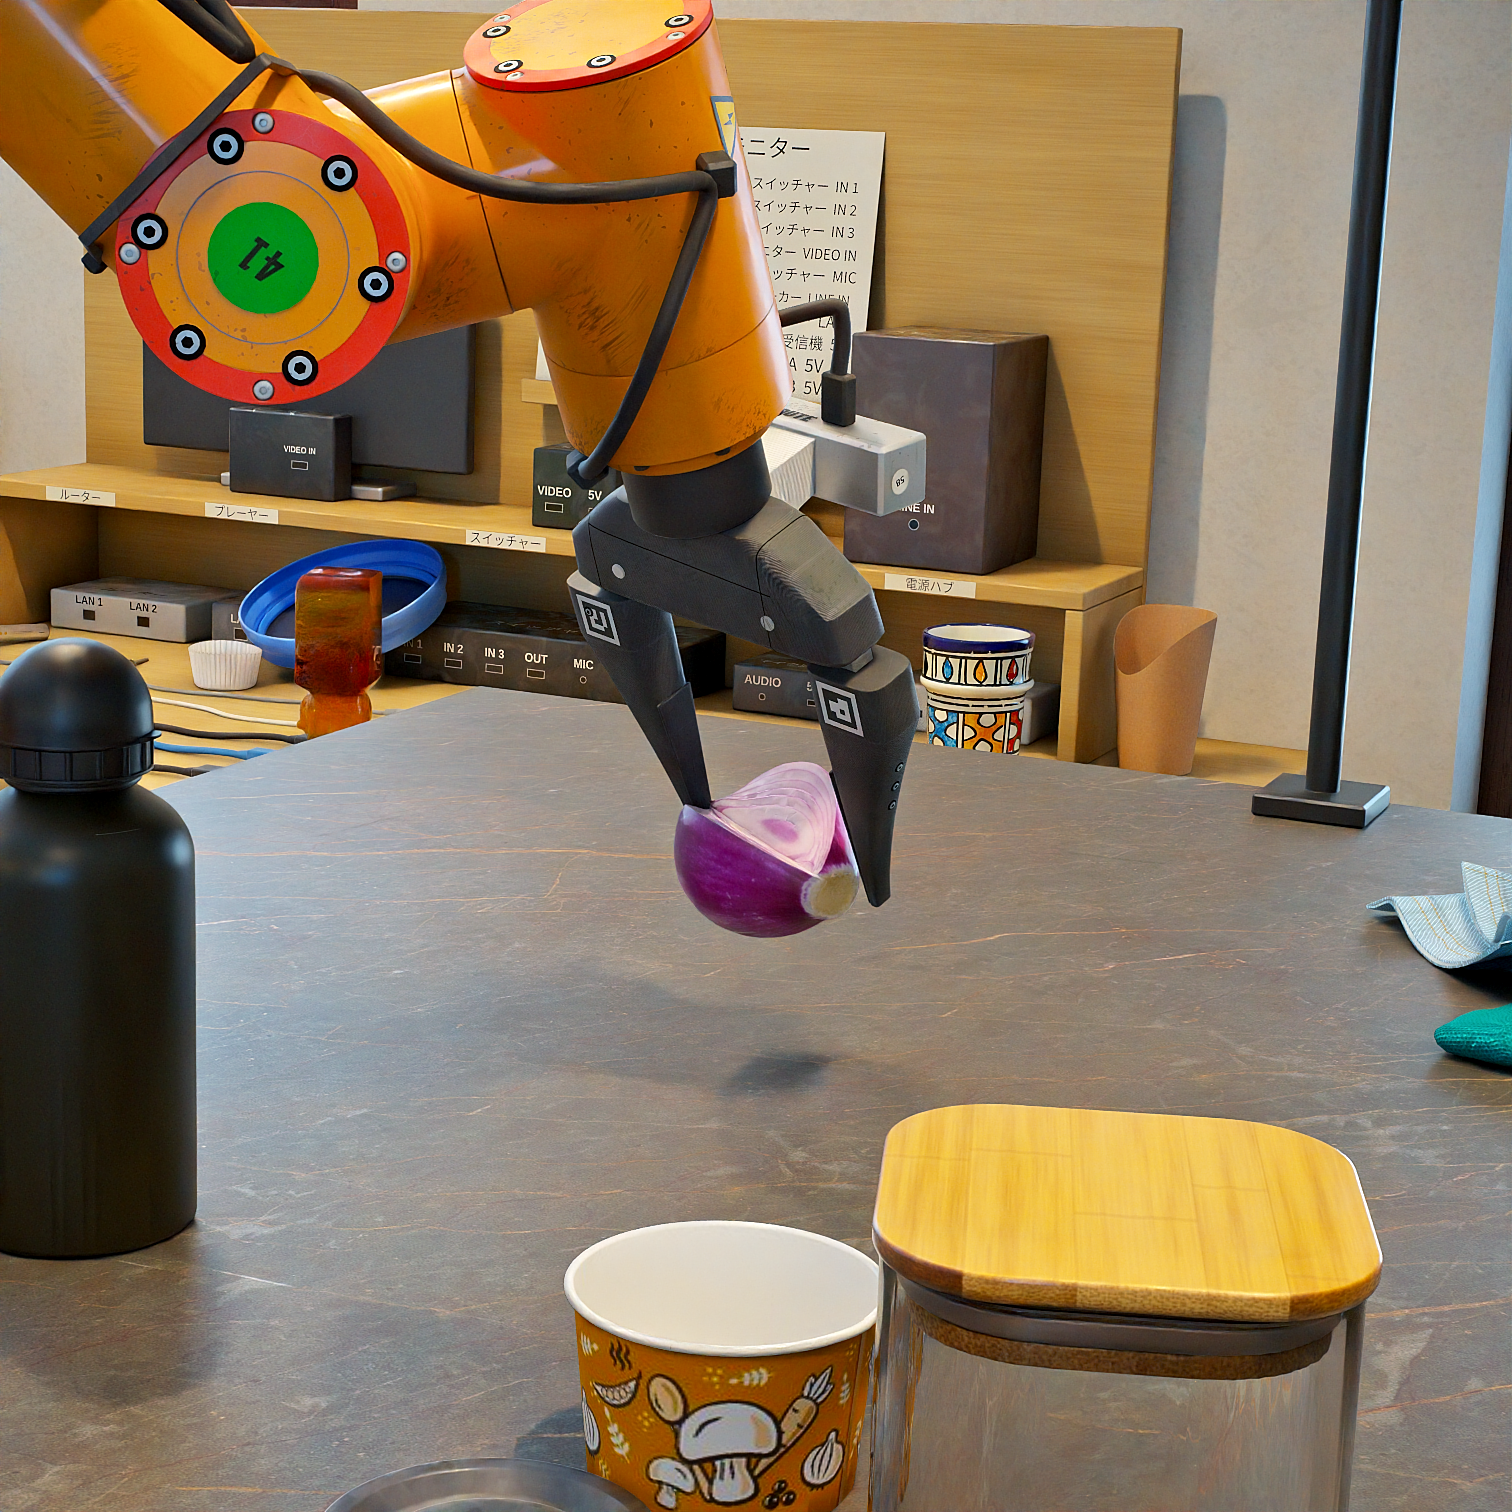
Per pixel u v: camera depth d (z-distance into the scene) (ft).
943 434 7.289
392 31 8.209
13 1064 2.836
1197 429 7.588
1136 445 7.512
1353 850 4.743
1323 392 7.432
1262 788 4.993
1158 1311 1.833
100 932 2.814
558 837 4.635
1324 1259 1.885
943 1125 2.112
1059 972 3.993
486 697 5.721
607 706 5.677
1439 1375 2.729
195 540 8.807
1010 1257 1.869
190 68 2.554
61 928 2.802
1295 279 7.410
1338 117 7.292
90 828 2.816
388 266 2.562
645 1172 3.178
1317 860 4.669
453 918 4.148
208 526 8.777
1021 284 7.565
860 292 7.689
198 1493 2.407
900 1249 1.877
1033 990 3.904
